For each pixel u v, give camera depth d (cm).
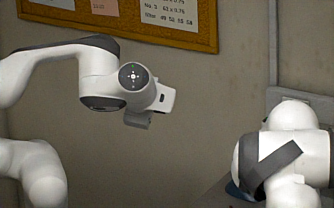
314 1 263.9
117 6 302.5
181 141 311.6
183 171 316.3
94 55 220.8
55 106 338.3
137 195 332.9
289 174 169.4
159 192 326.3
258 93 286.8
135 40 305.6
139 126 236.7
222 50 288.0
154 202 329.6
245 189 210.9
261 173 169.1
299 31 270.4
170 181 321.4
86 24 312.3
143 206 333.4
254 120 291.6
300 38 271.1
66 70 328.2
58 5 316.5
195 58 294.9
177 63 299.7
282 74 279.3
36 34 329.4
